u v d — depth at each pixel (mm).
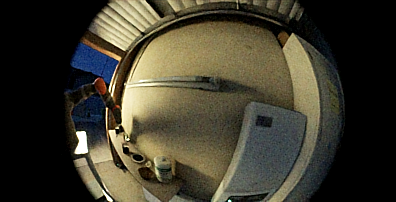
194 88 464
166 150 489
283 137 186
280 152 179
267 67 365
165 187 292
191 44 530
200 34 525
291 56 227
